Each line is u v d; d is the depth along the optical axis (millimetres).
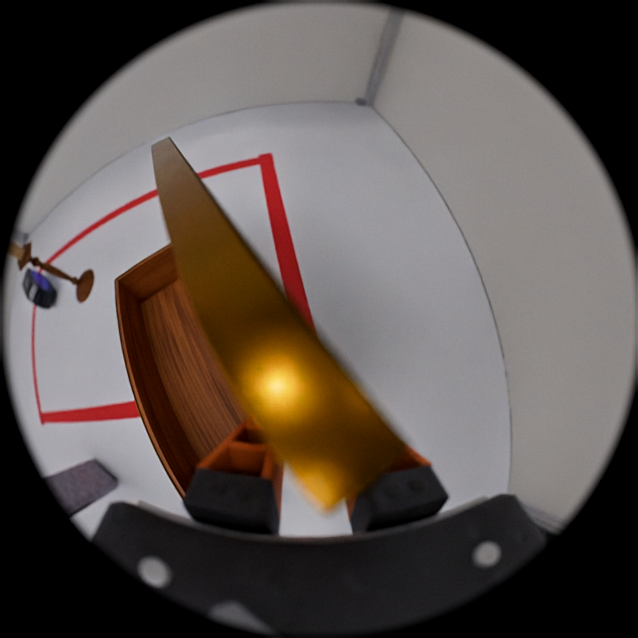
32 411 125
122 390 188
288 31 134
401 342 239
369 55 205
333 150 291
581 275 109
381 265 255
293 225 253
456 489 208
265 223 250
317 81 273
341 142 298
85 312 196
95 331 195
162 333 164
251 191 258
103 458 159
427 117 233
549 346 168
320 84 282
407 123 284
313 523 185
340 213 264
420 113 241
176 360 155
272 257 242
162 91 172
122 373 193
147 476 169
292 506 189
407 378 232
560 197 105
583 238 94
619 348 63
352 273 249
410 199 285
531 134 97
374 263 255
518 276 204
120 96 119
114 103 124
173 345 161
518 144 122
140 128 224
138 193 241
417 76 186
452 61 111
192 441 127
